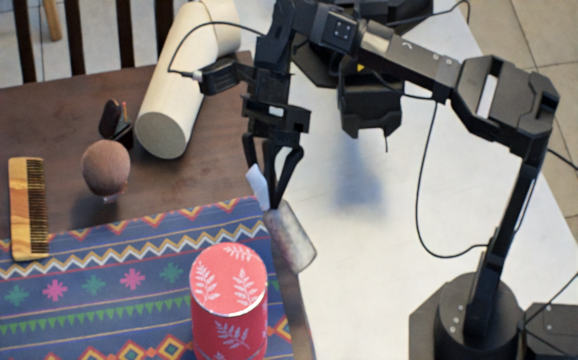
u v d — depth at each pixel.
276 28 1.674
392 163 2.191
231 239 1.841
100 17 3.227
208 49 1.974
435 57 1.668
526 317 1.943
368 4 1.948
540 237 2.103
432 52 1.676
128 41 2.134
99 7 3.249
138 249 1.828
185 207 1.877
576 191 2.924
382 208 2.134
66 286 1.790
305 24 1.673
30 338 1.738
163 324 1.756
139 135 1.915
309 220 2.117
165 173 1.914
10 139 1.948
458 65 1.670
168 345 1.737
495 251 1.798
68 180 1.903
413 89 2.291
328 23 1.645
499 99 1.638
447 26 2.387
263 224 1.859
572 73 3.143
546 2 3.290
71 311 1.765
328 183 2.163
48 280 1.794
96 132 1.959
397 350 1.973
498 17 3.252
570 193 2.921
